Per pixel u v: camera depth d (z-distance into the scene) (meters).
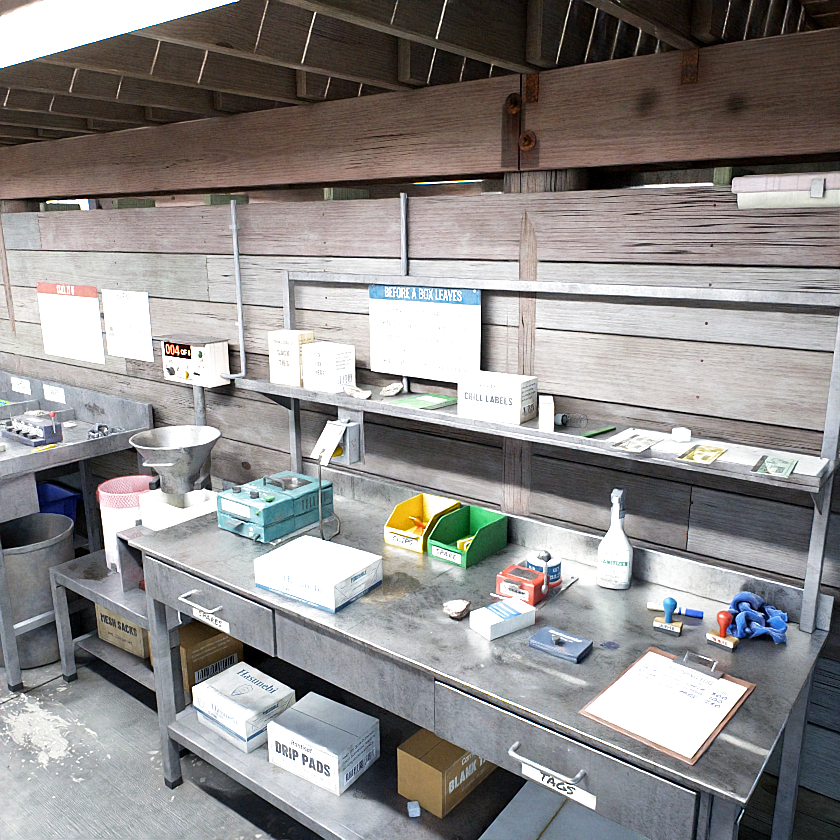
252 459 3.043
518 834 1.927
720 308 1.825
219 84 2.147
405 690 1.716
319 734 2.223
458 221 2.229
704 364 1.875
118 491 3.094
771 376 1.785
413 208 2.319
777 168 1.986
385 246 2.414
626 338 1.985
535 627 1.804
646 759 1.354
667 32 1.562
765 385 1.797
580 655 1.658
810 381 1.736
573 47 1.978
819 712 1.870
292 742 2.223
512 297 2.169
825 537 1.710
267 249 2.749
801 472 1.517
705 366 1.874
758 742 1.396
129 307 3.361
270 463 2.978
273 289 2.772
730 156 1.715
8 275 3.992
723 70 1.687
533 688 1.565
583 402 2.097
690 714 1.466
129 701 3.005
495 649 1.711
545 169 2.021
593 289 1.934
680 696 1.523
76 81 2.233
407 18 1.529
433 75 2.180
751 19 1.817
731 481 1.891
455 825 2.052
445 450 2.428
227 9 1.666
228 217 2.844
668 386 1.941
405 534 2.229
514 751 1.511
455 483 2.430
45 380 3.891
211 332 3.043
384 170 2.314
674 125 1.773
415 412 2.082
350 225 2.486
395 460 2.569
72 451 3.094
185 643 2.776
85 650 3.373
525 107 1.992
